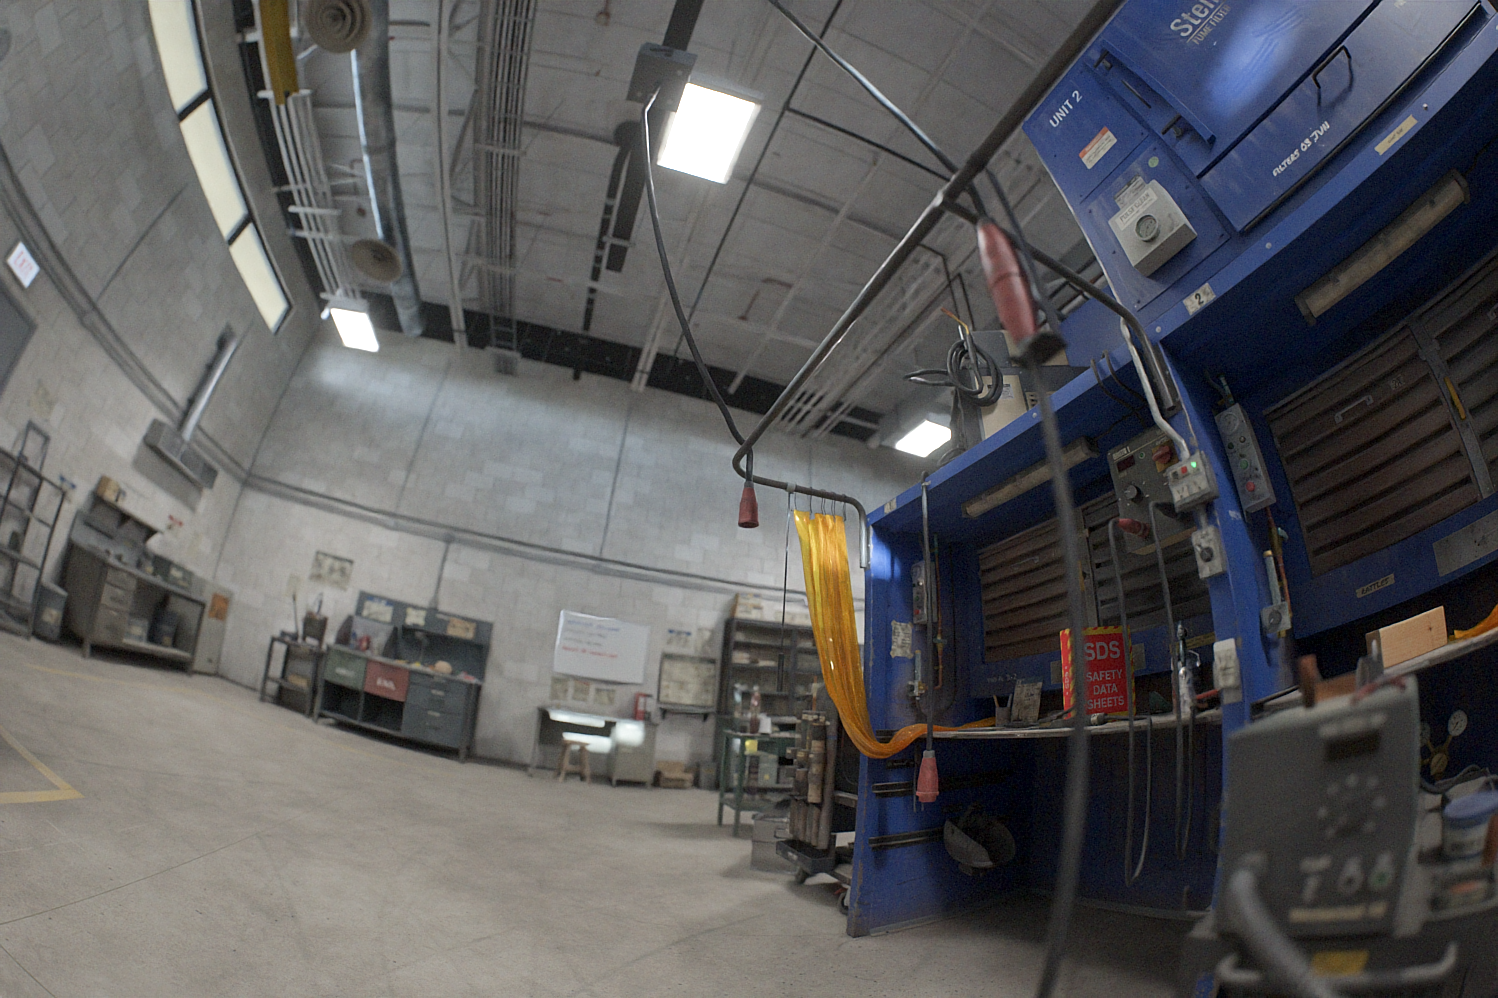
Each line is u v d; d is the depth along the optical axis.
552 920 1.445
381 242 3.938
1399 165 0.333
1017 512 2.072
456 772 3.818
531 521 6.214
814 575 7.237
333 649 4.219
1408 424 0.601
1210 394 1.101
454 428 6.303
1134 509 1.177
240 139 2.988
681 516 6.929
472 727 4.949
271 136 3.469
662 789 4.995
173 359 3.146
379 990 0.667
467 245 5.571
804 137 4.567
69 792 0.502
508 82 3.108
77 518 2.002
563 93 4.137
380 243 3.950
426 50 3.457
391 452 5.870
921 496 1.994
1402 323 0.584
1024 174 4.507
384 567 5.328
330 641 4.740
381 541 5.426
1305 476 0.942
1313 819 0.238
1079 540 1.760
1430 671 0.519
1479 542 0.335
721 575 6.786
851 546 7.631
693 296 6.844
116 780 0.813
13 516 1.229
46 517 1.621
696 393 7.815
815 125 4.145
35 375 1.361
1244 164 0.723
